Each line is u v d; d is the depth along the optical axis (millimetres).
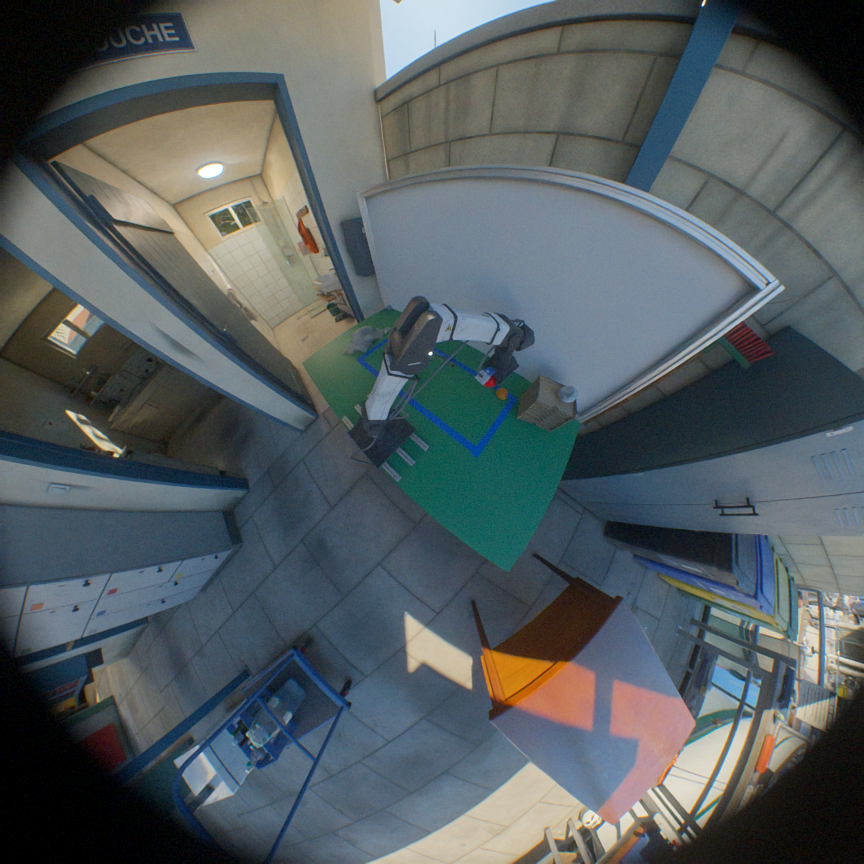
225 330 505
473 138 239
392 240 547
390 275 747
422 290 707
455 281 561
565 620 330
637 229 133
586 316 350
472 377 698
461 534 412
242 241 1021
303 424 1273
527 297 437
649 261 156
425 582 796
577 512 1012
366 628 575
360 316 1158
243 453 1120
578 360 462
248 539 739
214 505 654
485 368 530
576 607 356
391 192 352
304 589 651
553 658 209
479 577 817
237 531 736
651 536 523
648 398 549
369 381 677
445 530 992
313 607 591
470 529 420
